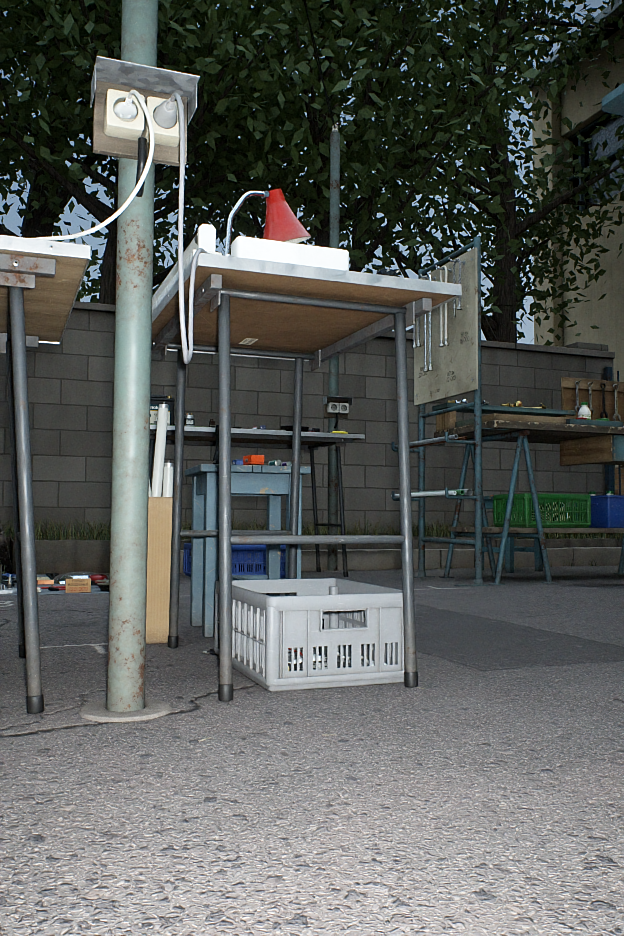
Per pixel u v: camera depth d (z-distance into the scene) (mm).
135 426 1336
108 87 1332
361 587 1809
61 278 1428
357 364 7373
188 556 4315
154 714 1293
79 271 1386
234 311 1689
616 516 4334
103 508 6524
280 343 1997
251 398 7006
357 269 8339
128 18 1376
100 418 6553
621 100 2940
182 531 1972
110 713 1291
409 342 7571
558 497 4173
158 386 6730
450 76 7762
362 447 7348
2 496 6264
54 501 6396
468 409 4426
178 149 1368
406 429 1580
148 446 1359
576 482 8148
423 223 8255
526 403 7989
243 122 7452
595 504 4402
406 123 8061
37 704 1299
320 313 1701
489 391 7848
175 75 1312
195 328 1844
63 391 6463
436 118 8406
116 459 1336
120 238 1359
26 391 1324
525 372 8004
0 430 6284
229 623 1413
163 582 2052
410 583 1543
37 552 4929
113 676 1313
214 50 6742
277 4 7436
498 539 6081
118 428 1336
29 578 1306
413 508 7495
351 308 1578
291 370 7147
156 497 2057
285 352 2055
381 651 1563
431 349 4232
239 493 2199
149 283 1366
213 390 6892
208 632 2147
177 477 1962
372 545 5708
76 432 6482
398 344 1600
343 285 1494
